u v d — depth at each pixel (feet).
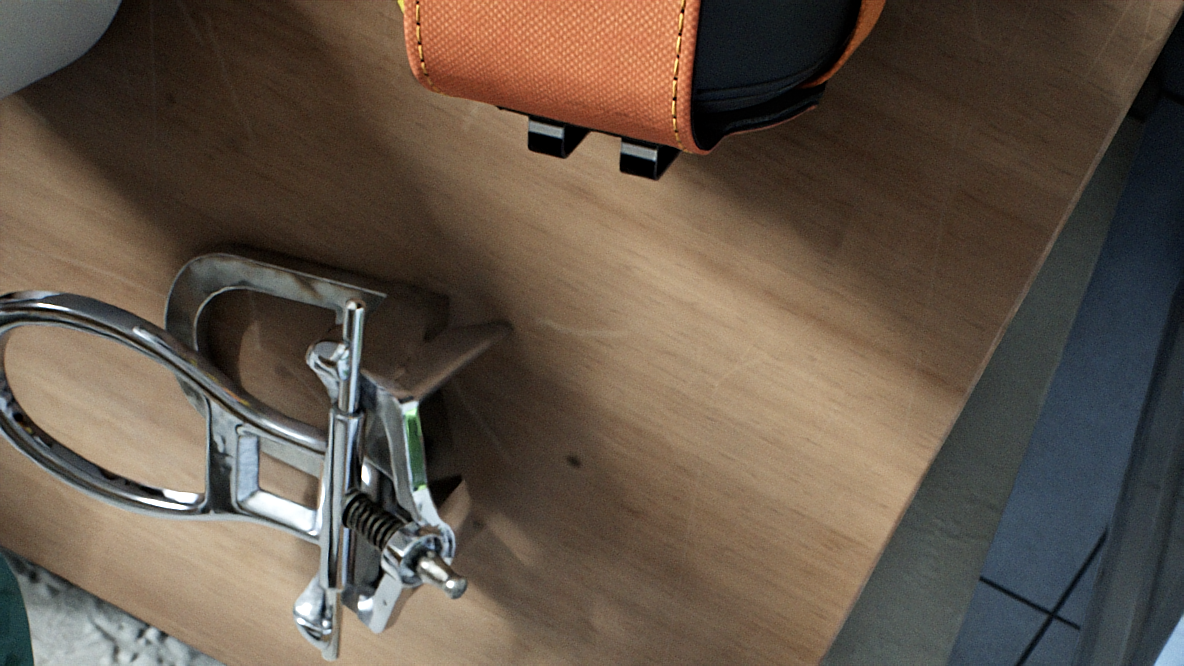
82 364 1.516
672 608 1.432
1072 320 2.859
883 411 1.251
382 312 1.292
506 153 1.241
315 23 1.237
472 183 1.266
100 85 1.336
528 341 1.329
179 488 1.562
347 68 1.248
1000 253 1.149
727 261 1.227
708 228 1.217
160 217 1.390
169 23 1.281
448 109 1.238
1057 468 4.394
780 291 1.225
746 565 1.378
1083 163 1.094
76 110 1.359
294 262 1.355
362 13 1.218
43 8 1.147
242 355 1.443
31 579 1.729
